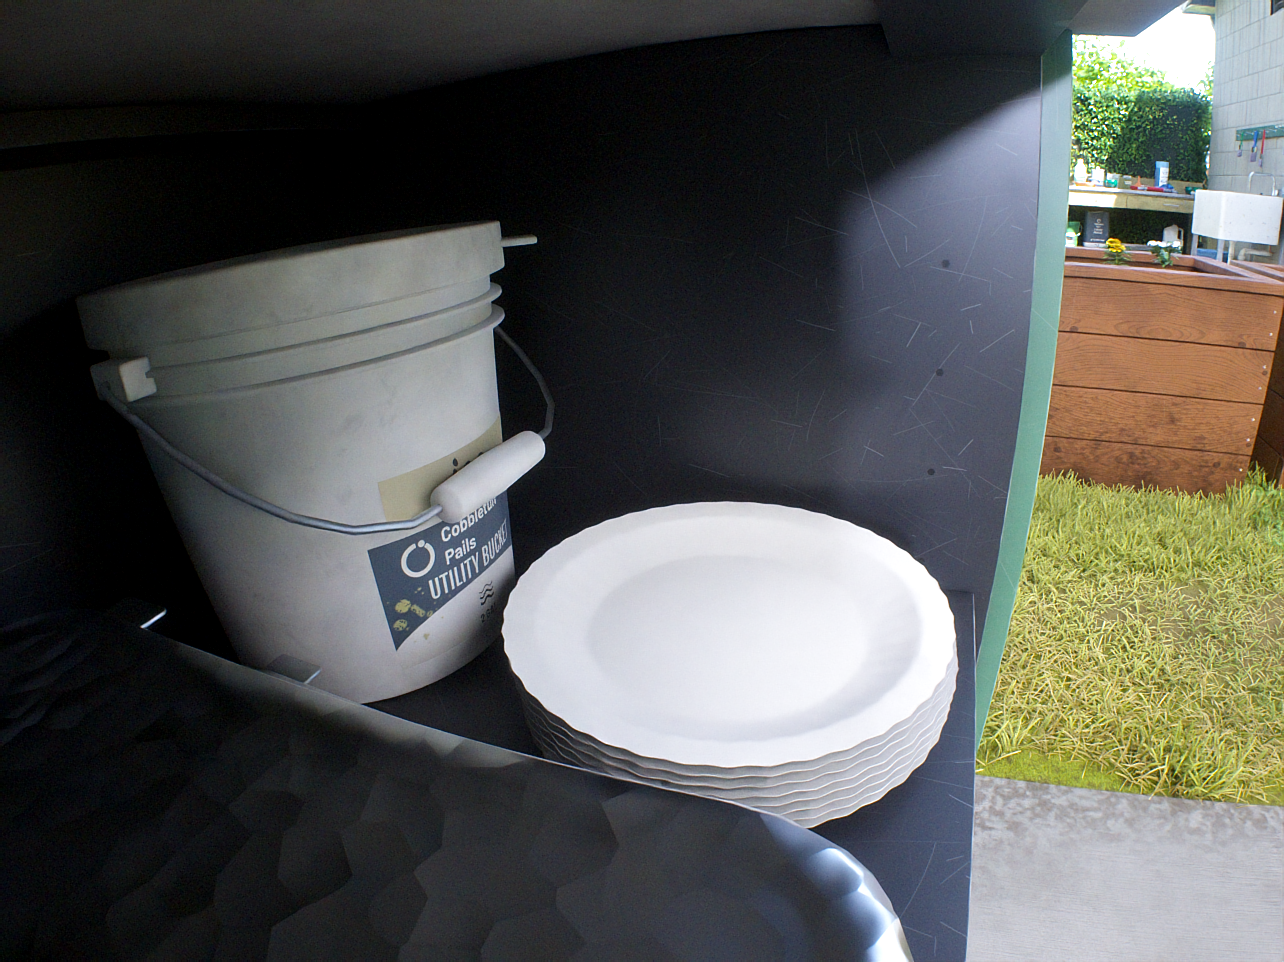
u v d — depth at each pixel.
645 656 0.334
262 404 0.285
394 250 0.285
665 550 0.422
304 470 0.304
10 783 0.142
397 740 0.162
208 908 0.116
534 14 0.283
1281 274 1.479
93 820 0.134
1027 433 0.398
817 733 0.262
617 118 0.394
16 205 0.298
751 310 0.415
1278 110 3.585
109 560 0.382
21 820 0.131
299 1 0.212
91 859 0.124
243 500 0.269
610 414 0.481
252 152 0.446
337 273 0.271
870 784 0.264
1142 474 1.621
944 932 0.224
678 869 0.128
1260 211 3.618
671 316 0.436
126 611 0.225
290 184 0.484
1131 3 0.238
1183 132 4.954
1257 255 4.125
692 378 0.448
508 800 0.146
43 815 0.134
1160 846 0.718
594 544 0.411
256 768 0.155
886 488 0.428
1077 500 1.564
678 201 0.403
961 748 0.311
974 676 0.359
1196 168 5.030
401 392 0.319
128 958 0.103
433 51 0.329
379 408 0.313
